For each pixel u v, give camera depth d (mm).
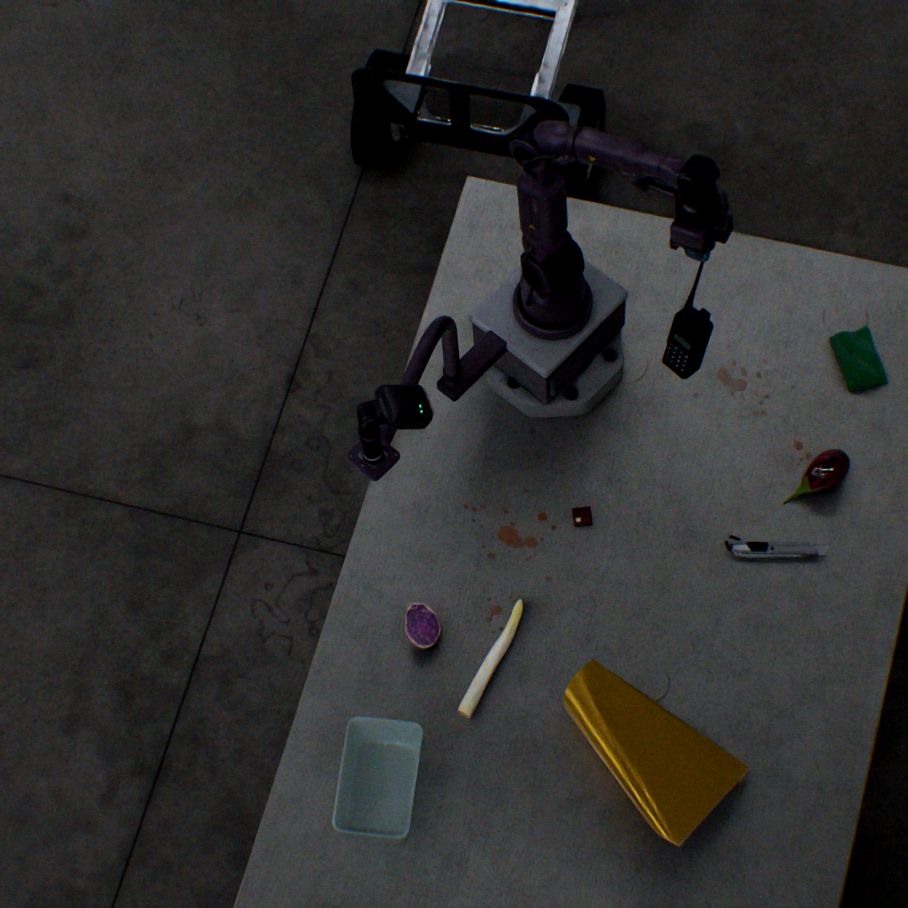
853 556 4229
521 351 4227
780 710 4115
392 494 4317
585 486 4308
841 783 4056
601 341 4313
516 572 4243
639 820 4043
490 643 4188
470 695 4124
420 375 3919
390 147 5501
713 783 4007
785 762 4075
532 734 4115
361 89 5286
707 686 4139
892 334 4412
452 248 4527
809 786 4056
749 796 4053
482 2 5527
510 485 4315
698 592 4213
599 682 4106
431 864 4025
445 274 4504
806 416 4349
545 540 4266
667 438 4341
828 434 4332
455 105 5253
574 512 4276
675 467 4316
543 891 3998
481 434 4360
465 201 4569
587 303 4232
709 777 4014
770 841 4018
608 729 4041
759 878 3993
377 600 4231
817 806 4041
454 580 4241
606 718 4055
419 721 4133
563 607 4211
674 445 4335
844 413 4348
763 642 4168
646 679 4148
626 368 4405
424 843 4041
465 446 4351
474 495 4309
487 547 4265
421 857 4031
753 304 4450
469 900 3997
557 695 4143
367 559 4265
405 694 4155
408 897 4003
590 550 4255
